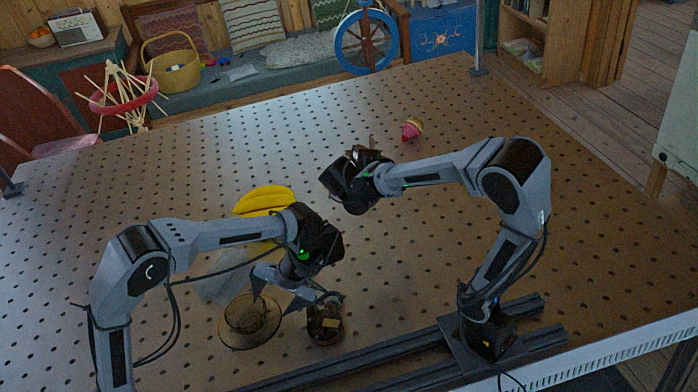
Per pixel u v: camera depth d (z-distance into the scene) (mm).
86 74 3096
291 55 3160
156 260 639
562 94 3175
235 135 1691
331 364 916
